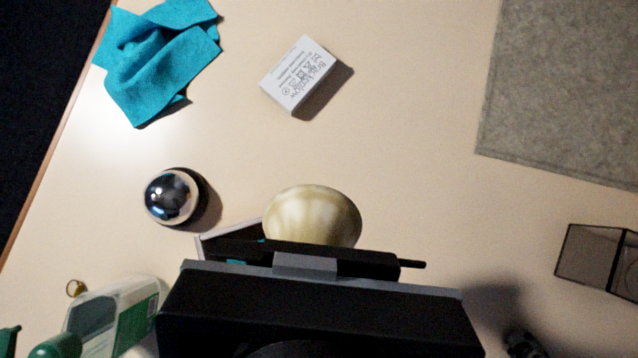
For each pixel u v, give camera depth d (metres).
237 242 0.120
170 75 0.448
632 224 0.423
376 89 0.453
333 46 0.463
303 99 0.434
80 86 0.464
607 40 0.452
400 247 0.426
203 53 0.458
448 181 0.435
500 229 0.426
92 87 0.463
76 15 1.458
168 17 0.467
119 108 0.446
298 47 0.434
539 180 0.433
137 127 0.454
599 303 0.412
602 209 0.426
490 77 0.449
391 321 0.095
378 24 0.465
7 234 1.342
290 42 0.465
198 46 0.456
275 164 0.443
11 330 0.238
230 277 0.104
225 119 0.453
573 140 0.436
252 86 0.458
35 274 0.432
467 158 0.439
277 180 0.441
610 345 0.406
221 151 0.447
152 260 0.431
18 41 1.448
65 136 0.455
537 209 0.428
